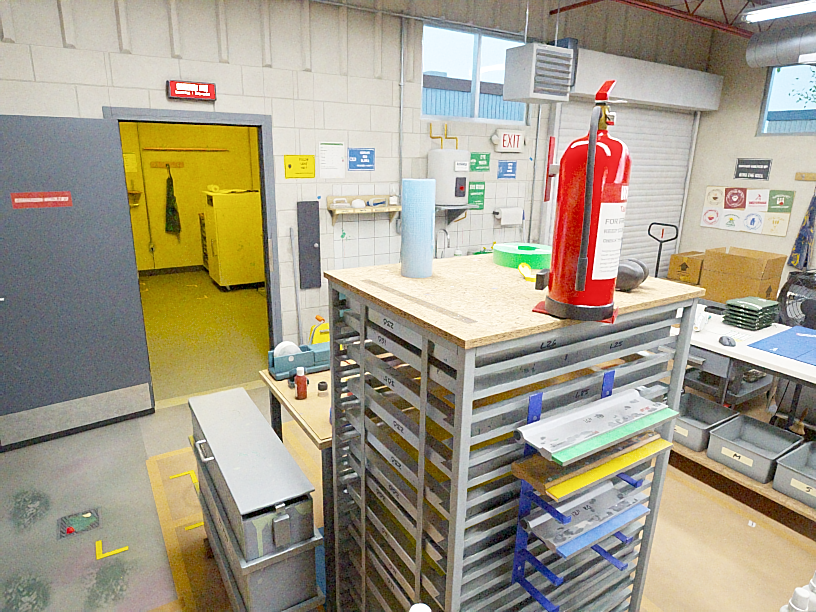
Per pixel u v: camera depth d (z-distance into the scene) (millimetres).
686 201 6778
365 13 3916
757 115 5930
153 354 4842
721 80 6048
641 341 1445
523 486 1225
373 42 4006
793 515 2775
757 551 2513
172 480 2987
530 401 1160
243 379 4346
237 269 7026
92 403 3473
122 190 3293
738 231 6279
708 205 6534
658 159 6218
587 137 1063
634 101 5493
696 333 2927
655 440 1270
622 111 5681
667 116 6123
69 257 3198
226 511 1859
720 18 5722
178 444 3359
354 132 4105
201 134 7794
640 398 1306
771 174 5891
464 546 1214
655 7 4375
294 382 2138
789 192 5753
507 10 4584
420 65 4267
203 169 7931
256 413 2215
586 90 4925
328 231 4198
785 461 2694
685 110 6273
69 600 2166
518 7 4638
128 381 3586
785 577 2354
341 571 1843
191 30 3338
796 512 2799
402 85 4200
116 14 3102
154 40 3244
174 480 2987
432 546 1315
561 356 1273
